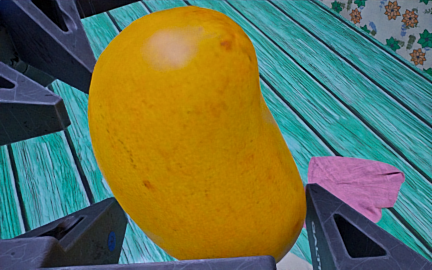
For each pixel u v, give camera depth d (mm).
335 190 595
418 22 774
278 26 946
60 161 665
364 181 619
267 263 69
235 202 84
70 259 86
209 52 66
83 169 652
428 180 623
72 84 136
